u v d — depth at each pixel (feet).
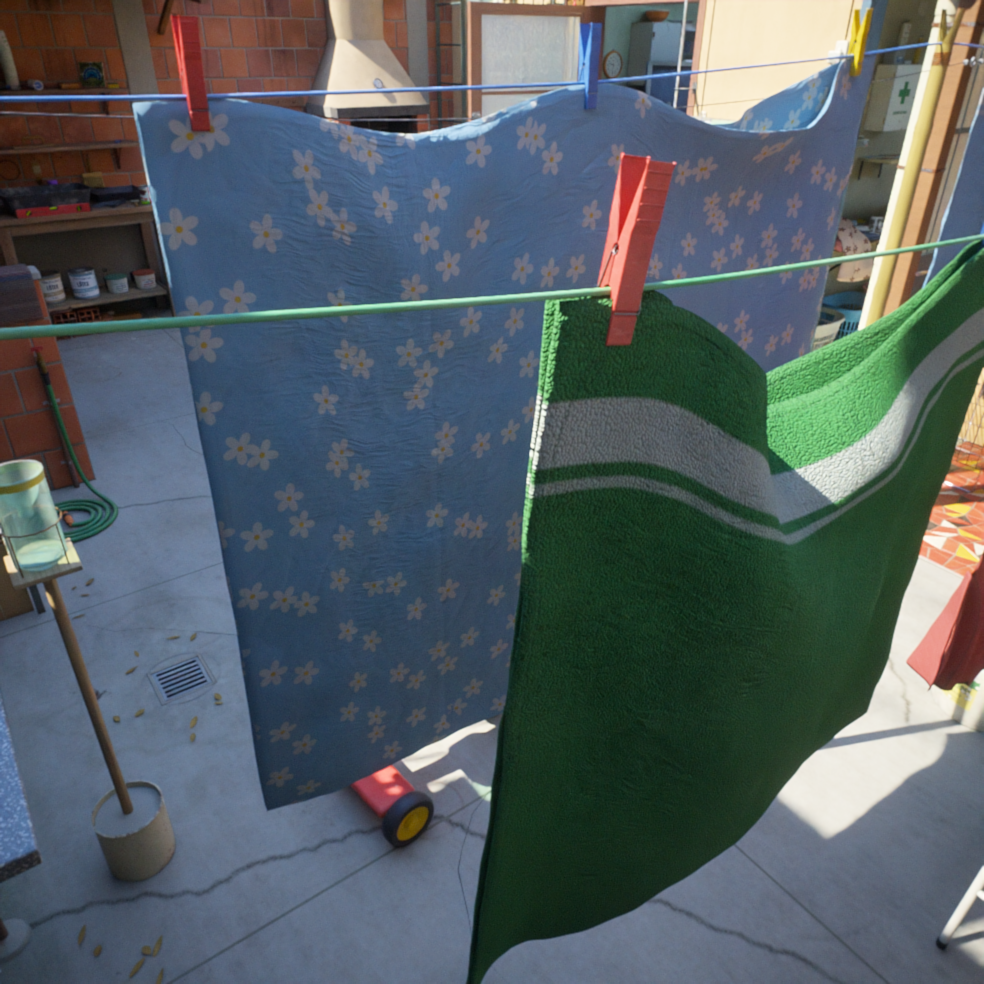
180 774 7.413
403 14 21.176
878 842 6.824
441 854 6.699
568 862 2.293
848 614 2.227
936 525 11.346
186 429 14.000
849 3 13.315
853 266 15.674
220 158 2.535
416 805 6.596
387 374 3.271
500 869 2.025
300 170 2.688
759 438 1.681
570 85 3.219
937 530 11.229
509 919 2.236
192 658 8.817
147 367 16.650
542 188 3.301
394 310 1.123
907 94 16.614
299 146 2.661
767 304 4.624
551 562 1.583
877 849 6.764
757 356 4.765
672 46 25.689
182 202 2.523
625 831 2.317
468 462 3.721
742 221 4.288
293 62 20.037
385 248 2.990
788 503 2.045
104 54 17.648
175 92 18.760
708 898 6.367
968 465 12.058
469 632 4.235
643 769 2.167
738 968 5.887
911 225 9.514
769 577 1.803
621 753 2.093
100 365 16.733
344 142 2.756
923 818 7.041
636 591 1.759
